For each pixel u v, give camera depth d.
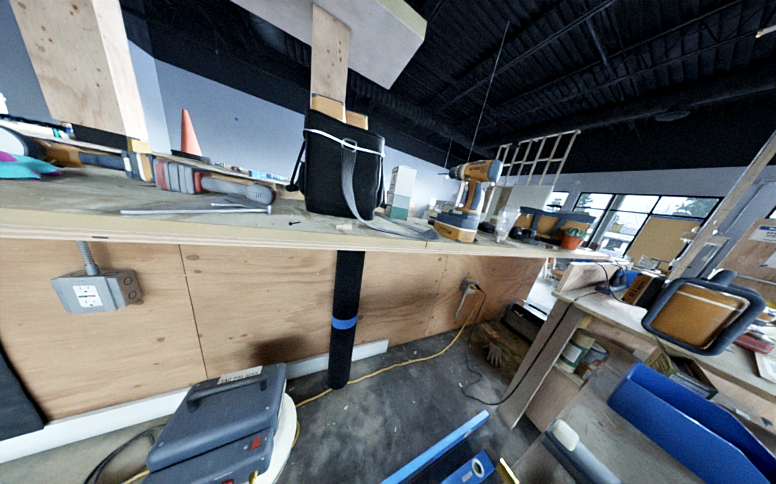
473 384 1.040
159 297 0.546
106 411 0.573
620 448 0.240
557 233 1.317
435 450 0.683
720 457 0.215
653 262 4.342
